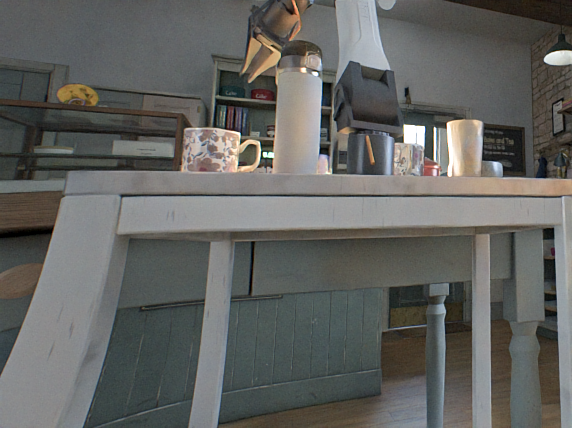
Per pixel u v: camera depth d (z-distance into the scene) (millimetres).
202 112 4229
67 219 378
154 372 2438
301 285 883
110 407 2375
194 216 401
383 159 631
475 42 5997
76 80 4273
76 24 4336
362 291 2899
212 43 4715
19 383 363
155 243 799
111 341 2399
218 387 708
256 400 2577
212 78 4670
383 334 4841
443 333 1683
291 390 2652
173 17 4610
